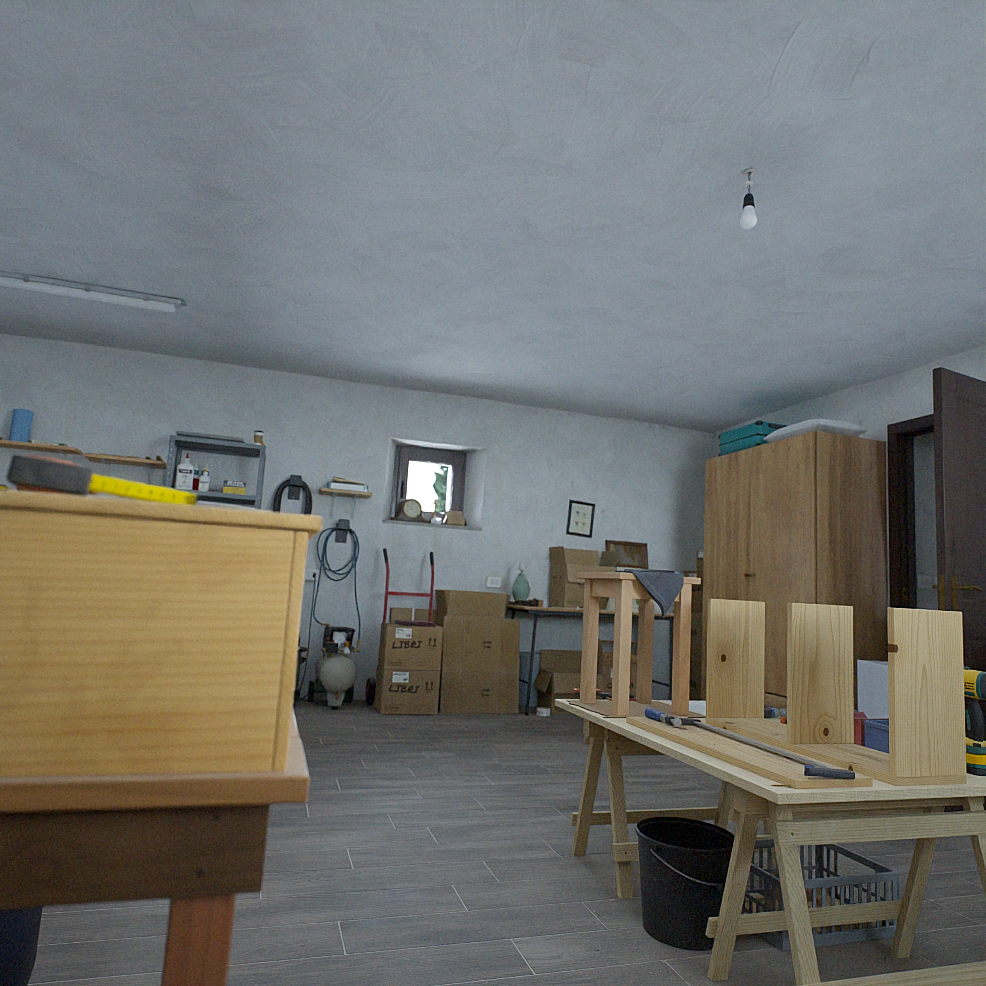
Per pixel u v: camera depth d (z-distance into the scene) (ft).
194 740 2.012
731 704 7.219
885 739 6.116
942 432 10.788
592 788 7.936
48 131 8.602
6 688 1.888
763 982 5.562
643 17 6.420
